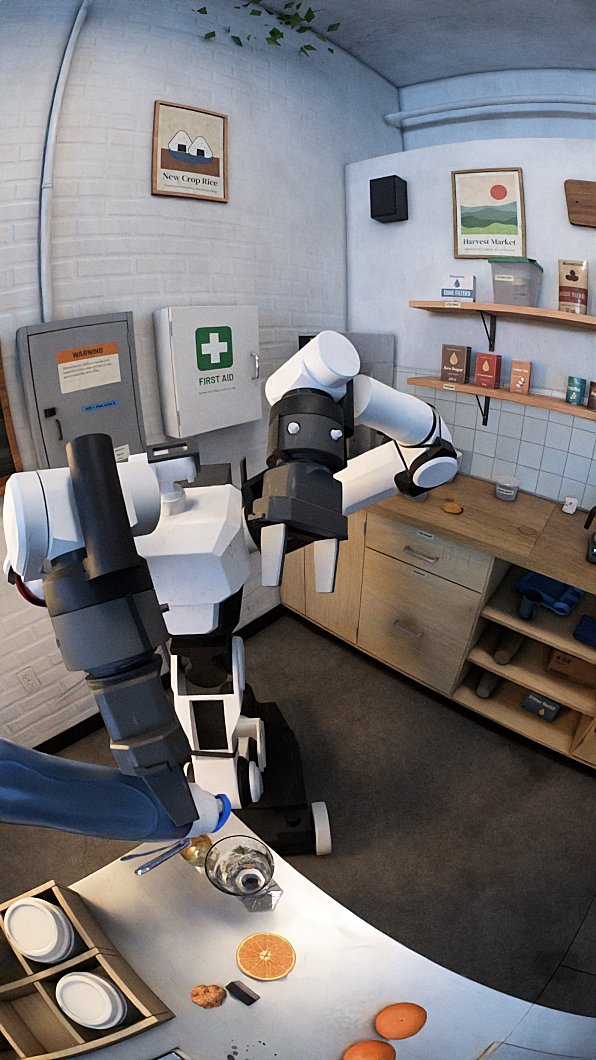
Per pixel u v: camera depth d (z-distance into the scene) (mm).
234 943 295
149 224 1026
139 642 248
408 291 1615
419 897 868
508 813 1105
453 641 1454
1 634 1092
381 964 262
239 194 1202
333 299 1786
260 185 1243
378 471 643
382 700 1706
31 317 888
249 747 1144
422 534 1399
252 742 1170
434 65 1107
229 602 744
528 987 434
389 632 1693
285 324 1629
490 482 1696
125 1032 115
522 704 1440
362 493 660
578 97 736
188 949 278
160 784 230
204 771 798
